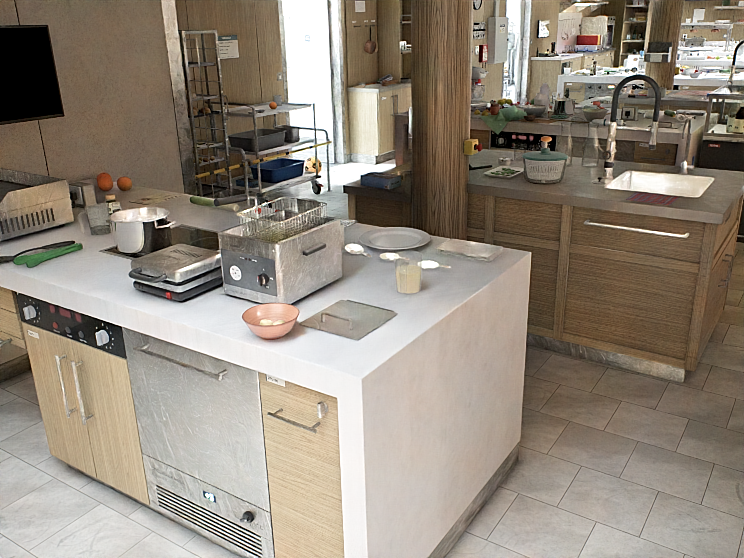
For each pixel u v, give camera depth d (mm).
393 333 1948
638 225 3326
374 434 1816
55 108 3481
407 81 9028
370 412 1778
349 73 8497
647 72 7726
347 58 8415
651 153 5128
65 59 3693
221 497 2260
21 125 3558
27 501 2731
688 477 2782
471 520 2554
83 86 3805
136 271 2208
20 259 2564
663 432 3078
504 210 3688
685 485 2736
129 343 2282
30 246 2772
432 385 2061
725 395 3360
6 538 2540
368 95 8411
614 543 2448
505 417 2662
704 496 2673
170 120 4334
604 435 3064
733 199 3294
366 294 2224
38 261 2546
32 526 2596
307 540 2078
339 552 2012
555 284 3656
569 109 5852
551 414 3230
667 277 3326
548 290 3689
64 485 2818
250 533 2231
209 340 1997
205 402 2150
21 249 2738
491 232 3755
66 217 3018
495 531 2514
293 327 2000
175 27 4240
